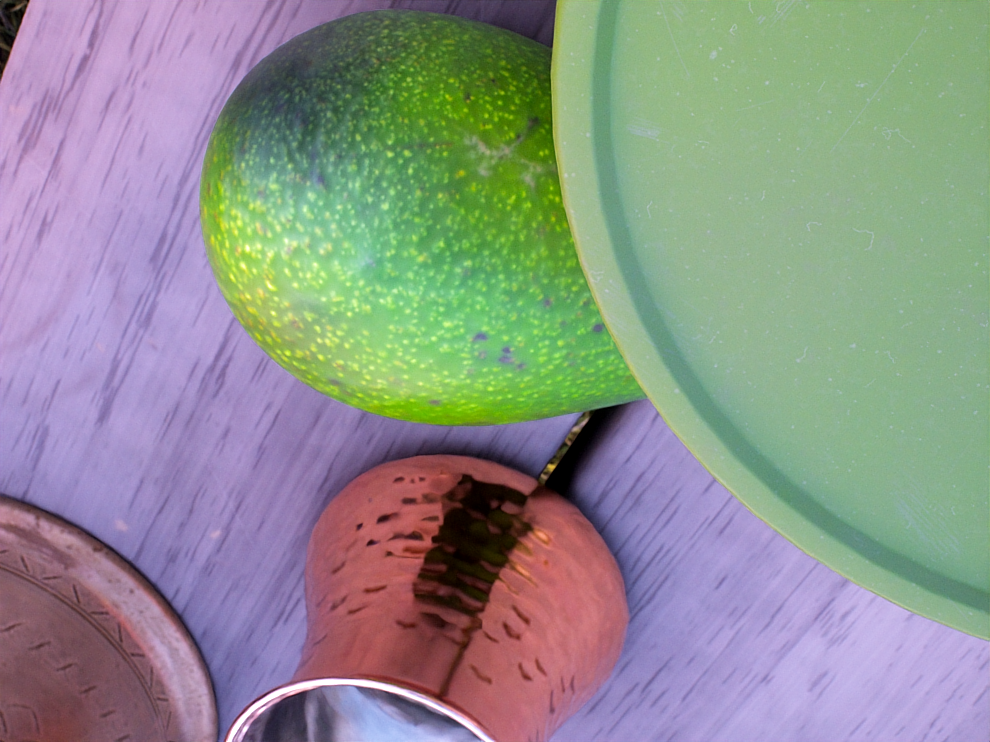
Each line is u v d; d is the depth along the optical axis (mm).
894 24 193
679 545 380
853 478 224
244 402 390
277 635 424
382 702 405
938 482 222
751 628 387
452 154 279
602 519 381
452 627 346
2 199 377
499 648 349
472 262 280
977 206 201
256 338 301
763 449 225
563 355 292
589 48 201
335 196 278
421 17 298
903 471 222
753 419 224
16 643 401
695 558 381
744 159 205
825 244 208
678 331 220
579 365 295
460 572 357
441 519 364
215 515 409
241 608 423
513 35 301
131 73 353
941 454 219
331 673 337
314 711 375
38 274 385
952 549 226
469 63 288
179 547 417
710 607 387
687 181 209
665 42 200
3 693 390
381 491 374
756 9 196
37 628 406
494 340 287
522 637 354
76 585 420
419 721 405
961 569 228
